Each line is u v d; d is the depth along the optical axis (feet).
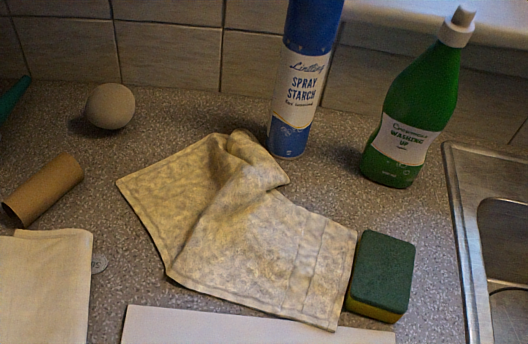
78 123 1.947
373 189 1.822
